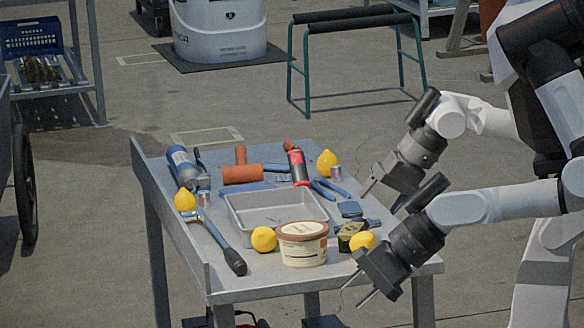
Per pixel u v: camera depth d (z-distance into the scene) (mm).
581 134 2789
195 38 9717
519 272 3146
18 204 6066
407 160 3332
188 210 3690
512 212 2842
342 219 3642
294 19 8386
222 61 9733
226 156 4297
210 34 9663
